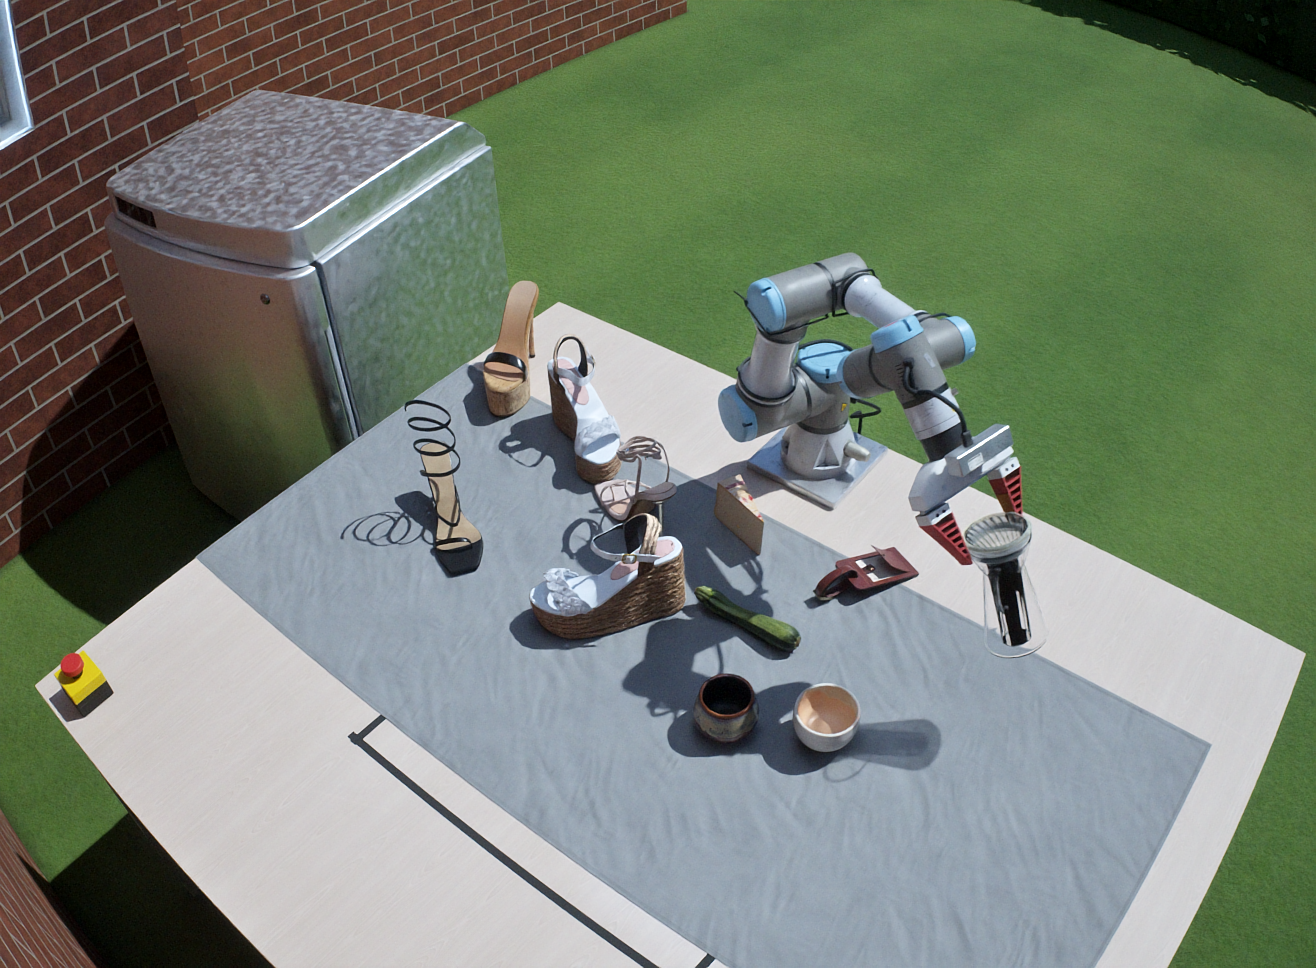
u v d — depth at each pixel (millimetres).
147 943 1937
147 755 1480
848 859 1349
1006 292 3538
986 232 3829
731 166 4229
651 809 1418
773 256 3721
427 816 1416
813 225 3872
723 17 5581
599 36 5236
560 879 1345
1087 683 1530
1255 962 1797
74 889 2015
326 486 1899
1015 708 1507
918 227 3855
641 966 1252
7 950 937
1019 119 4582
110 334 2782
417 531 1810
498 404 1989
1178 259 3710
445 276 2487
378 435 1995
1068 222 3891
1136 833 1337
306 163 2260
